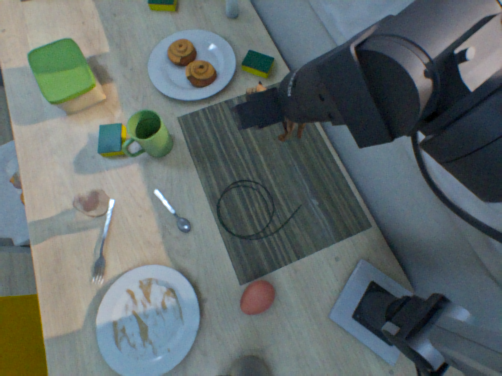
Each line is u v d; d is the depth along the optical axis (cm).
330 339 48.9
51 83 58.8
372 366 47.7
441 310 34.6
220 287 51.6
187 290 49.8
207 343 48.5
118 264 52.8
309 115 21.9
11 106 64.2
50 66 60.3
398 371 47.5
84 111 64.0
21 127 62.4
